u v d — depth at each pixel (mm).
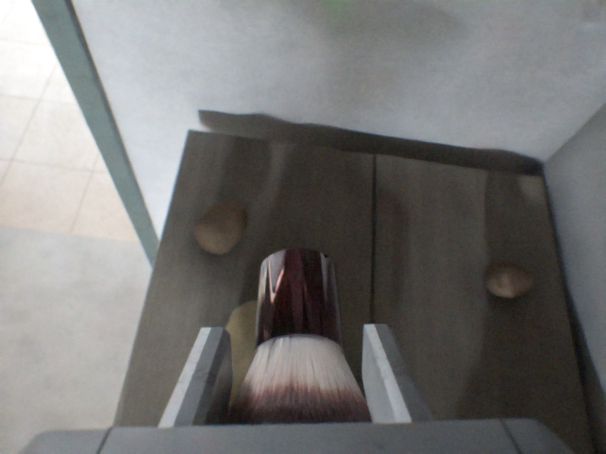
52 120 1550
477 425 83
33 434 1128
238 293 518
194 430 83
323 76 570
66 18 513
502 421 84
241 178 588
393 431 82
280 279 168
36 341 1226
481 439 80
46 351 1217
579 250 578
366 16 490
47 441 81
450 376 502
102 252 1358
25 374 1187
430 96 584
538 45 503
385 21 494
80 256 1345
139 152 749
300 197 585
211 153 600
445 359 510
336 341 156
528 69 533
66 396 1174
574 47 501
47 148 1499
